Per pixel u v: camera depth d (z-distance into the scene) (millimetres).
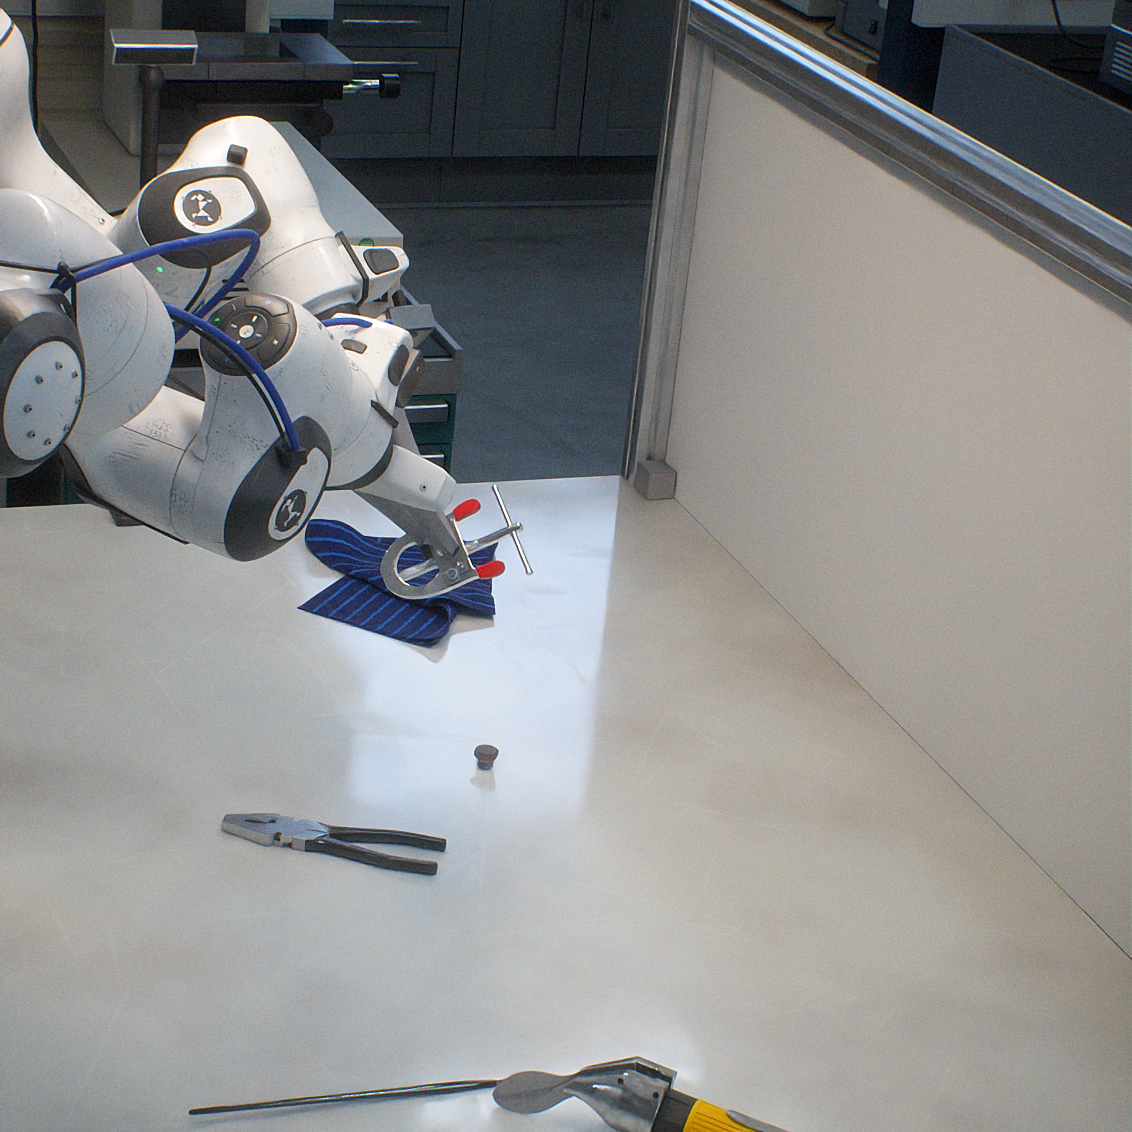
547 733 2509
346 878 2227
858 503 2651
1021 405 2341
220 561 2800
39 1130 1868
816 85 2593
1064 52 4318
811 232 2711
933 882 2319
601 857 2302
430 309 2177
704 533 3003
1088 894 2288
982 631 2432
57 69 3942
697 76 2918
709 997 2113
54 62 3935
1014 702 2386
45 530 2830
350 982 2082
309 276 2111
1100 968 2213
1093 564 2247
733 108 2870
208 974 2072
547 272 6217
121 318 1516
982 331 2397
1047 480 2308
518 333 5784
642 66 6615
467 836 2313
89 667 2542
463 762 2438
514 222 6575
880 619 2622
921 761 2531
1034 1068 2064
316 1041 2002
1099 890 2271
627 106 6648
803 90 2623
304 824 2280
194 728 2448
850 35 4814
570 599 2799
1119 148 3933
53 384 1379
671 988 2119
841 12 4838
